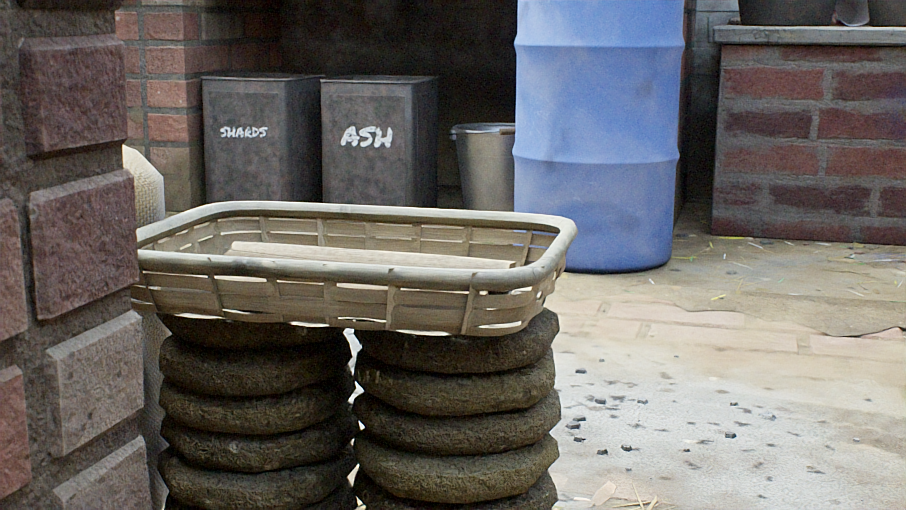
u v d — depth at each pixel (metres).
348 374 0.935
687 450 1.358
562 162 2.256
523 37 2.298
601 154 2.236
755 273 2.310
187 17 2.895
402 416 0.832
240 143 2.914
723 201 2.686
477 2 3.331
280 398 0.866
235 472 0.882
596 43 2.188
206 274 0.791
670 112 2.289
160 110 2.944
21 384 0.589
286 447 0.875
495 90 3.371
